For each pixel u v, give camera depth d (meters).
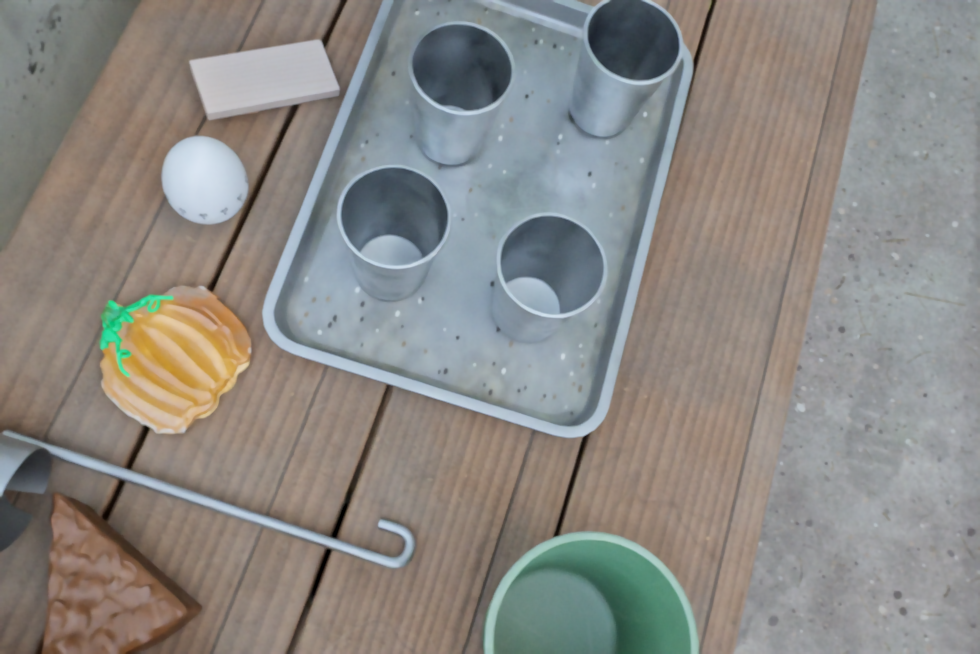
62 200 0.644
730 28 0.772
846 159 1.662
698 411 0.668
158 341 0.614
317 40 0.696
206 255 0.648
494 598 0.492
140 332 0.613
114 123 0.667
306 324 0.641
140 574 0.521
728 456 0.661
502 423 0.643
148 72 0.682
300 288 0.648
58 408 0.603
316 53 0.692
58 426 0.600
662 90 0.741
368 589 0.598
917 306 1.594
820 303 1.568
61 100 0.812
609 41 0.687
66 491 0.589
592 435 0.651
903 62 1.745
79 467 0.594
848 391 1.528
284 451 0.616
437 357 0.648
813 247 0.722
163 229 0.649
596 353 0.665
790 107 0.757
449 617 0.600
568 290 0.649
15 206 0.799
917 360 1.563
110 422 0.605
